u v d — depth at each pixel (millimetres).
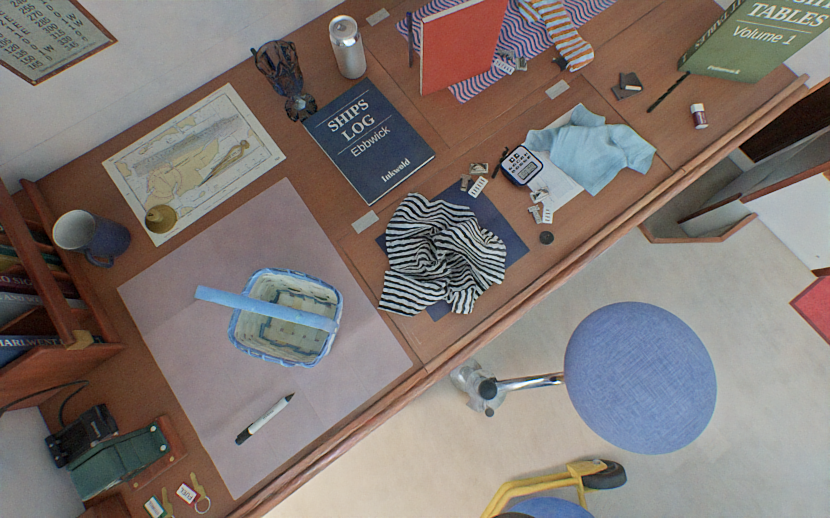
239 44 859
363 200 817
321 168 835
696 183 2145
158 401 729
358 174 810
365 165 814
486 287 750
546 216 806
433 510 1431
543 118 859
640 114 859
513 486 1379
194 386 733
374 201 811
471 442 1483
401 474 1460
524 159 811
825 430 1484
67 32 648
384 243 795
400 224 766
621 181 823
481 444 1481
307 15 906
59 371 669
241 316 670
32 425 700
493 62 891
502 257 778
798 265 1631
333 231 802
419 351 746
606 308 1030
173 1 709
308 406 723
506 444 1481
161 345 751
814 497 1432
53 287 660
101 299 774
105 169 838
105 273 786
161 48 764
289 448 707
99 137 838
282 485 677
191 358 745
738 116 856
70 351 636
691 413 938
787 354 1549
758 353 1550
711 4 924
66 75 703
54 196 825
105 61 723
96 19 659
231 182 827
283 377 733
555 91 871
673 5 924
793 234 1596
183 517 684
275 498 690
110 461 582
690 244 1656
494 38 784
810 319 1572
